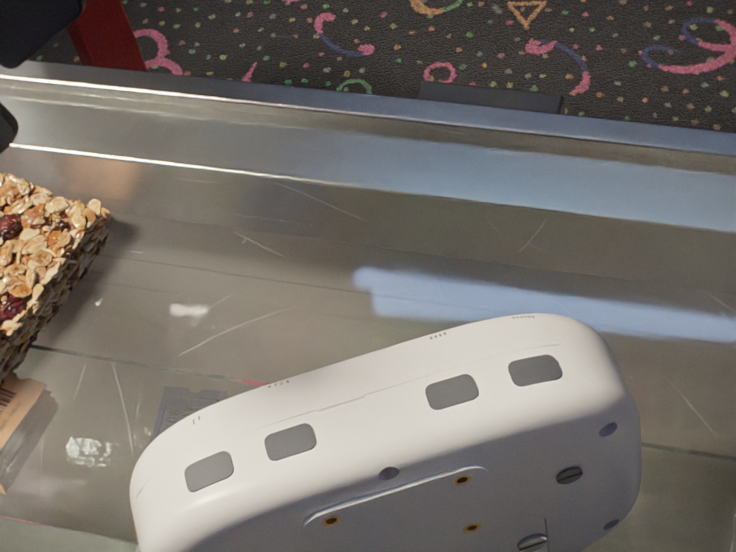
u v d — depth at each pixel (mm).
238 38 2036
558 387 417
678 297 629
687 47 1906
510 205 590
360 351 736
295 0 2062
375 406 418
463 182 600
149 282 736
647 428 724
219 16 2066
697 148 583
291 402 423
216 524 412
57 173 657
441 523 440
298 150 623
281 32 2030
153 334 779
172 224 687
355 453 411
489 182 598
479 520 445
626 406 427
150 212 667
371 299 694
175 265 716
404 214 613
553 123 602
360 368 426
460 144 612
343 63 1979
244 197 634
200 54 2029
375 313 704
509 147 607
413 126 617
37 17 431
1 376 565
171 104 649
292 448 414
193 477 417
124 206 668
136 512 431
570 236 595
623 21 1948
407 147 615
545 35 1954
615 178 590
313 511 418
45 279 572
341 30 2015
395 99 622
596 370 425
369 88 1946
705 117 1835
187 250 702
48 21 432
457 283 665
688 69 1884
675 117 1842
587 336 434
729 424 701
